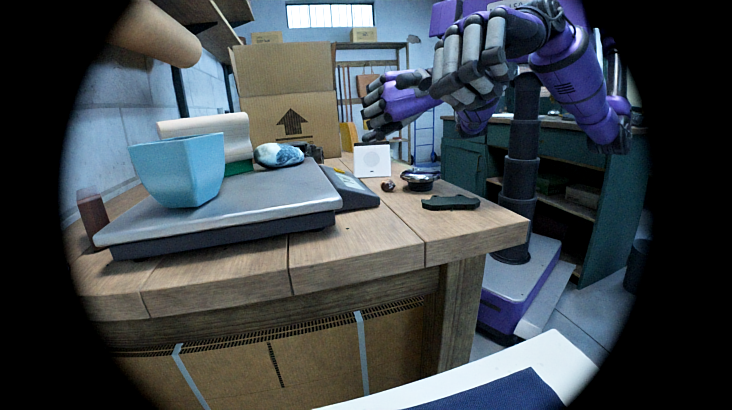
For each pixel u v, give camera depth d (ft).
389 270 1.000
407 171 1.605
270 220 1.036
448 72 1.227
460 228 1.083
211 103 5.332
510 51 1.372
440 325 1.358
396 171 2.106
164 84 3.214
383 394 0.694
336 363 1.586
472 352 3.500
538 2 1.423
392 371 1.737
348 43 11.738
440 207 1.293
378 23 12.987
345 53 13.081
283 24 11.991
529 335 3.123
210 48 4.759
